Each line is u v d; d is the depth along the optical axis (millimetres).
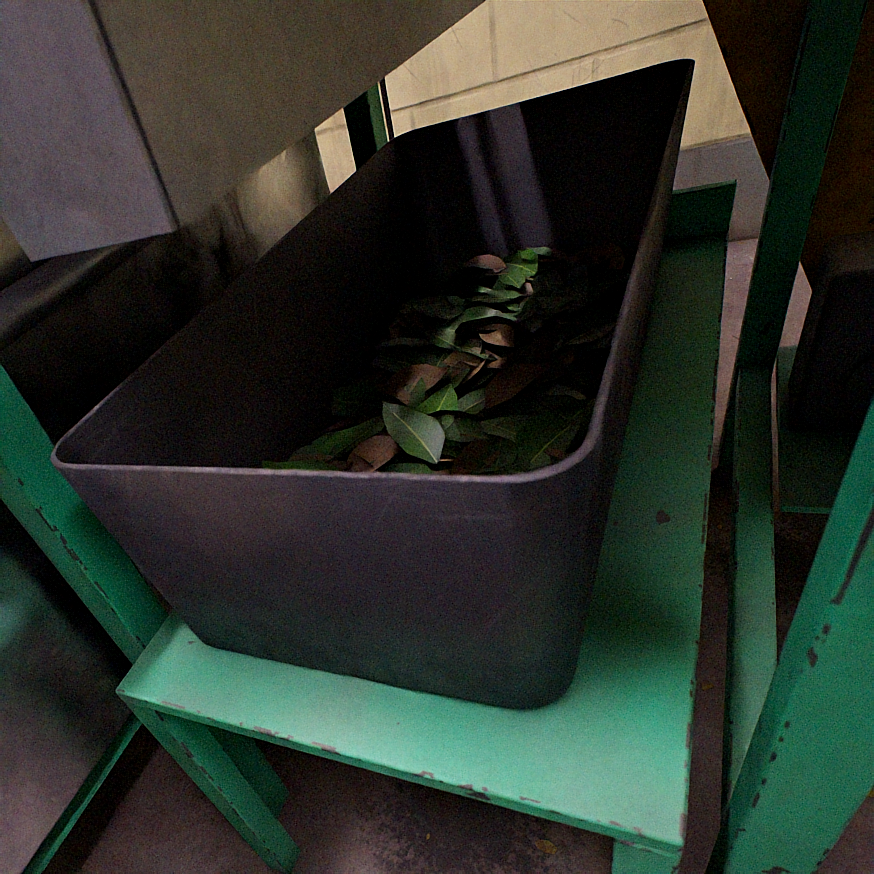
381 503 267
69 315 487
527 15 1293
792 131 619
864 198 664
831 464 622
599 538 377
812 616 245
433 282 749
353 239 652
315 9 346
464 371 598
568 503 242
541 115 657
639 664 362
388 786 731
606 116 636
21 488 404
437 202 755
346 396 603
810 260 717
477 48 1361
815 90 595
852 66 604
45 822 520
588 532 273
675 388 534
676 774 314
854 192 663
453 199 745
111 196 272
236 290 500
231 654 462
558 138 664
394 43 433
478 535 259
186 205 277
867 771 276
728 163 1331
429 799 706
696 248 702
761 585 557
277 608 377
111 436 405
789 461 640
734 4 604
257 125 314
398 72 1448
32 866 549
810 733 274
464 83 1413
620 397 345
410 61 1424
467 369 601
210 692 441
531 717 358
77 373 500
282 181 711
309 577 336
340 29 371
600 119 640
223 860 724
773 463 914
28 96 254
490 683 348
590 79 1323
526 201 715
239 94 299
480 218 747
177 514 339
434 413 523
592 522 287
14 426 393
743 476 655
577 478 235
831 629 230
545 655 317
